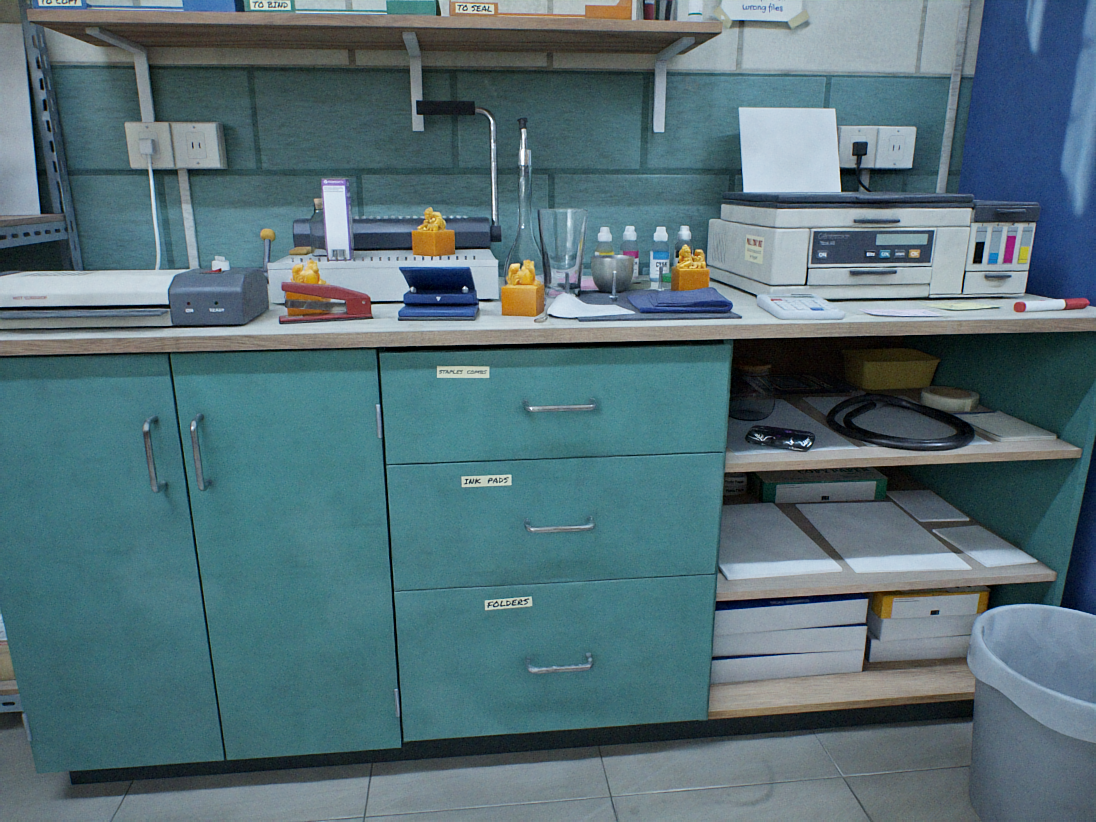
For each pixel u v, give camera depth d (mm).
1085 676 1269
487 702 1288
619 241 1714
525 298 1193
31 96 1513
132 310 1088
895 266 1330
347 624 1222
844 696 1406
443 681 1268
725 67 1637
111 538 1142
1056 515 1363
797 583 1331
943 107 1707
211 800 1283
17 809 1263
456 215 1660
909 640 1497
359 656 1239
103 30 1318
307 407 1119
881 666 1493
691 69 1631
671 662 1305
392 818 1247
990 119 1632
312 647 1226
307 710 1256
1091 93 1368
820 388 1652
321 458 1143
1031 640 1297
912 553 1429
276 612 1203
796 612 1420
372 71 1567
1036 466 1408
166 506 1138
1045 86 1476
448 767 1357
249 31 1349
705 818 1246
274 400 1112
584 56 1601
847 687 1431
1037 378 1399
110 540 1143
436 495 1178
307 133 1585
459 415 1147
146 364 1079
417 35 1392
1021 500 1449
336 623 1219
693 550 1251
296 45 1490
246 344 1069
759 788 1307
